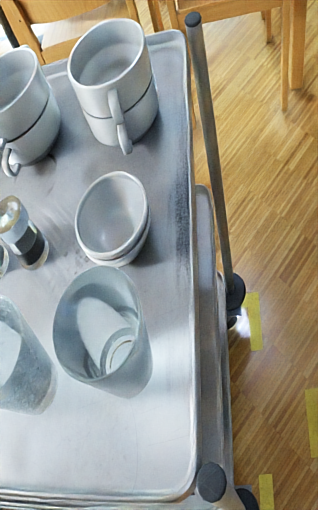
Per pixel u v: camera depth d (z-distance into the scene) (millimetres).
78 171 520
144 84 458
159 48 579
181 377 376
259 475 1081
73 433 381
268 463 1088
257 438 1124
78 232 417
